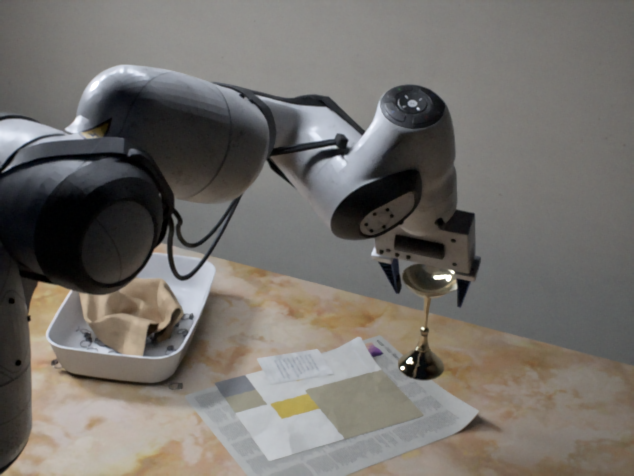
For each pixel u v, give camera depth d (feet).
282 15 6.927
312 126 3.823
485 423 5.571
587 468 5.294
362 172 3.667
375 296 7.559
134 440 5.295
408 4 6.557
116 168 2.689
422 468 5.226
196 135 2.965
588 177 6.565
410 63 6.714
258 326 6.277
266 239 7.727
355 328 6.315
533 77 6.438
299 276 7.749
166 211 2.915
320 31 6.867
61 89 7.894
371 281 7.519
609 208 6.595
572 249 6.808
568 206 6.696
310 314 6.426
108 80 2.897
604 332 6.964
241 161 3.117
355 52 6.832
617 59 6.195
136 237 2.679
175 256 6.515
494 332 6.359
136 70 2.914
